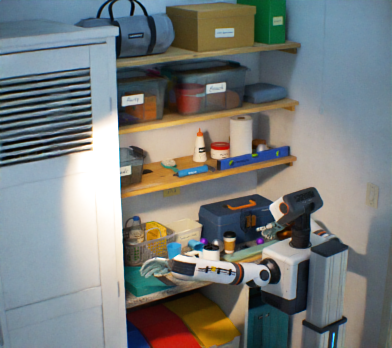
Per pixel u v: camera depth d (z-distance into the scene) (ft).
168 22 11.097
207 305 13.202
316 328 10.045
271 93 12.510
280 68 12.918
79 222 9.529
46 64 8.644
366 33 11.074
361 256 12.116
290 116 12.950
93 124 9.214
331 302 10.034
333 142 12.171
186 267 9.398
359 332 12.484
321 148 12.444
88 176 9.411
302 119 12.703
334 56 11.752
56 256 9.483
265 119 13.549
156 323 12.578
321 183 12.612
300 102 12.659
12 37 8.311
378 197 11.547
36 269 9.375
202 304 13.237
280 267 10.042
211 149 12.906
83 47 8.840
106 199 9.625
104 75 9.102
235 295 12.724
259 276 9.875
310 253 9.908
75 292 9.780
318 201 10.159
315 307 10.063
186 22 11.504
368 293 12.131
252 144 13.136
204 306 13.167
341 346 10.414
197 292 13.670
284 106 12.527
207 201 13.615
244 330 12.698
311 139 12.610
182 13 11.512
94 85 9.067
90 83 9.030
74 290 9.777
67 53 8.749
